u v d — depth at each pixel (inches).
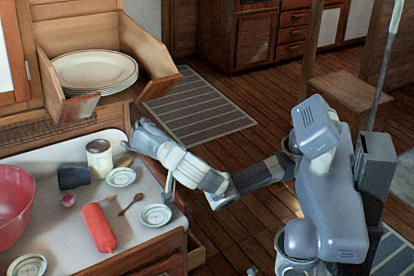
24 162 51.17
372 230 47.99
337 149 51.35
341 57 195.10
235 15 151.75
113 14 51.58
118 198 52.89
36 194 51.24
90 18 49.83
